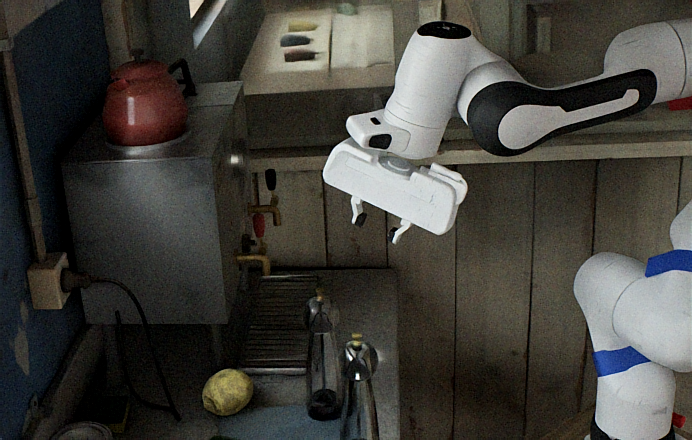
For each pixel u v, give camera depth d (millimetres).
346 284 2056
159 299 1734
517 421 2164
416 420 2240
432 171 1407
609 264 1425
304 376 1772
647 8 4258
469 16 3691
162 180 1641
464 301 2090
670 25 1305
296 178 2094
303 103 4574
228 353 1889
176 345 1949
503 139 1275
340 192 2076
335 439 1588
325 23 3940
